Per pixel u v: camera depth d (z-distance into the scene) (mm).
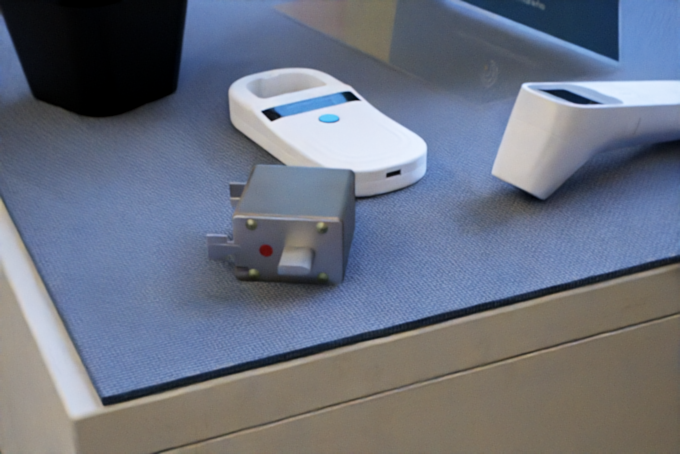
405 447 495
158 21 631
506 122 632
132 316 468
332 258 482
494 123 631
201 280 492
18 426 960
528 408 514
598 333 510
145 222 536
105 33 607
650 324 521
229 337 455
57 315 477
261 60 714
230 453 457
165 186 568
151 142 612
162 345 451
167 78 658
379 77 689
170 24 639
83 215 542
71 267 502
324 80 632
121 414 427
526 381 506
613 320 510
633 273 503
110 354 446
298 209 481
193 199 556
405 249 514
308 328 460
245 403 448
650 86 594
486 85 669
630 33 750
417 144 570
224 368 438
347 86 624
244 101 608
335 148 564
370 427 481
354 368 462
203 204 552
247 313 470
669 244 516
